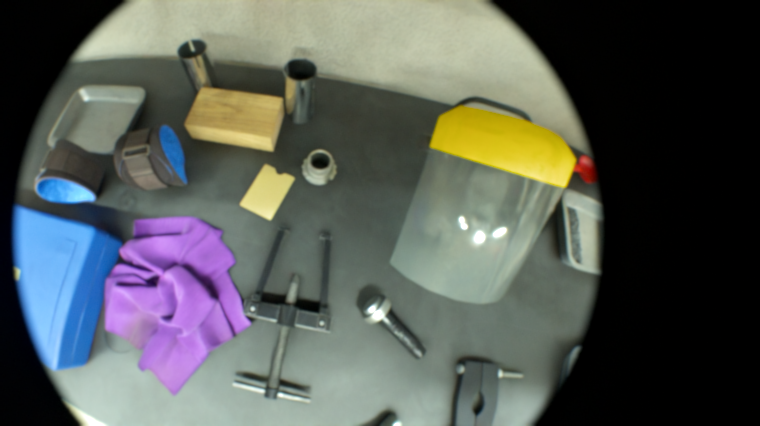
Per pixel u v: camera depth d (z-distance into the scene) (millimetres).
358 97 511
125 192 440
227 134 443
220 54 553
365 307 376
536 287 409
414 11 388
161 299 362
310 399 357
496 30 370
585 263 422
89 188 388
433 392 361
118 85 513
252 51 534
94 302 362
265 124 438
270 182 449
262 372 366
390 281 408
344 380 365
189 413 345
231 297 393
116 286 353
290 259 414
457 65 464
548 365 371
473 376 355
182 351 368
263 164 461
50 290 314
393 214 440
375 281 407
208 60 428
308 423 347
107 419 334
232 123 438
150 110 492
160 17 469
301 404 354
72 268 325
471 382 353
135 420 337
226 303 391
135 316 376
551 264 422
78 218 424
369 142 480
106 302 377
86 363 356
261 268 408
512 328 389
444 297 402
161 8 447
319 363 371
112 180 446
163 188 444
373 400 358
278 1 419
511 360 375
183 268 368
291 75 436
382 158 471
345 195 448
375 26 432
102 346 366
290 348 376
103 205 432
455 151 298
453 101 550
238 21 468
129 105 494
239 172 455
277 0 417
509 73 442
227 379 361
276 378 344
